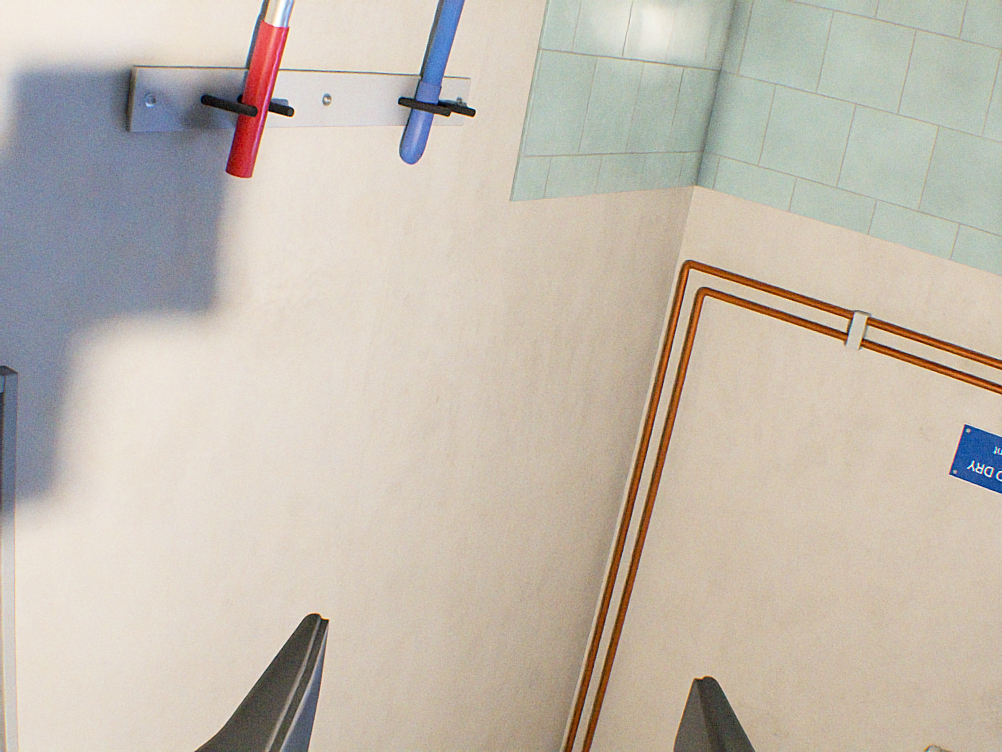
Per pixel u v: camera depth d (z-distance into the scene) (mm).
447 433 1688
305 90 1192
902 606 2043
